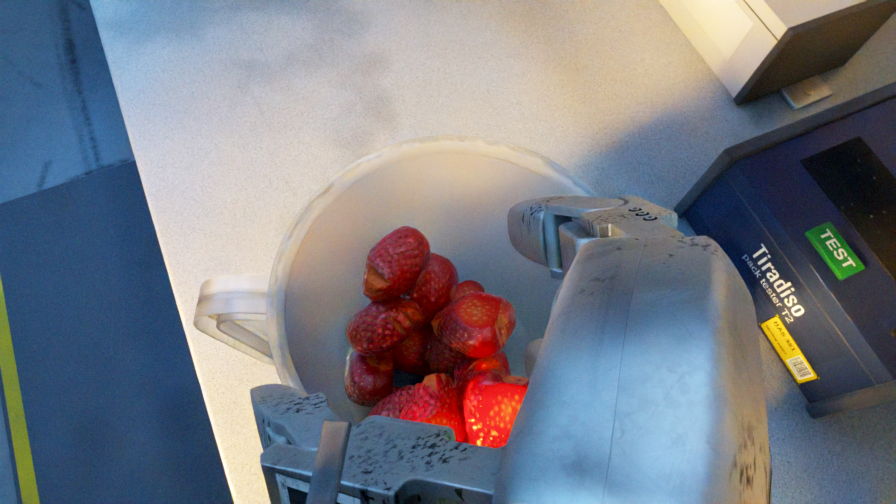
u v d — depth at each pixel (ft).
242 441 1.219
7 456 3.922
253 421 1.236
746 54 1.531
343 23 1.677
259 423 0.489
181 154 1.485
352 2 1.709
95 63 5.228
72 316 4.299
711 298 0.329
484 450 0.375
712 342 0.301
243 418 1.237
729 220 1.306
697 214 1.405
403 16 1.696
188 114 1.533
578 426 0.288
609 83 1.630
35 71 5.168
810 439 1.268
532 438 0.297
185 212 1.421
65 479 3.866
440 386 0.981
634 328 0.320
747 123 1.594
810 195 1.203
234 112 1.541
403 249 1.034
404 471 0.366
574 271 0.402
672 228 0.467
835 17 1.399
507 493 0.280
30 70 5.170
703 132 1.577
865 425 1.284
